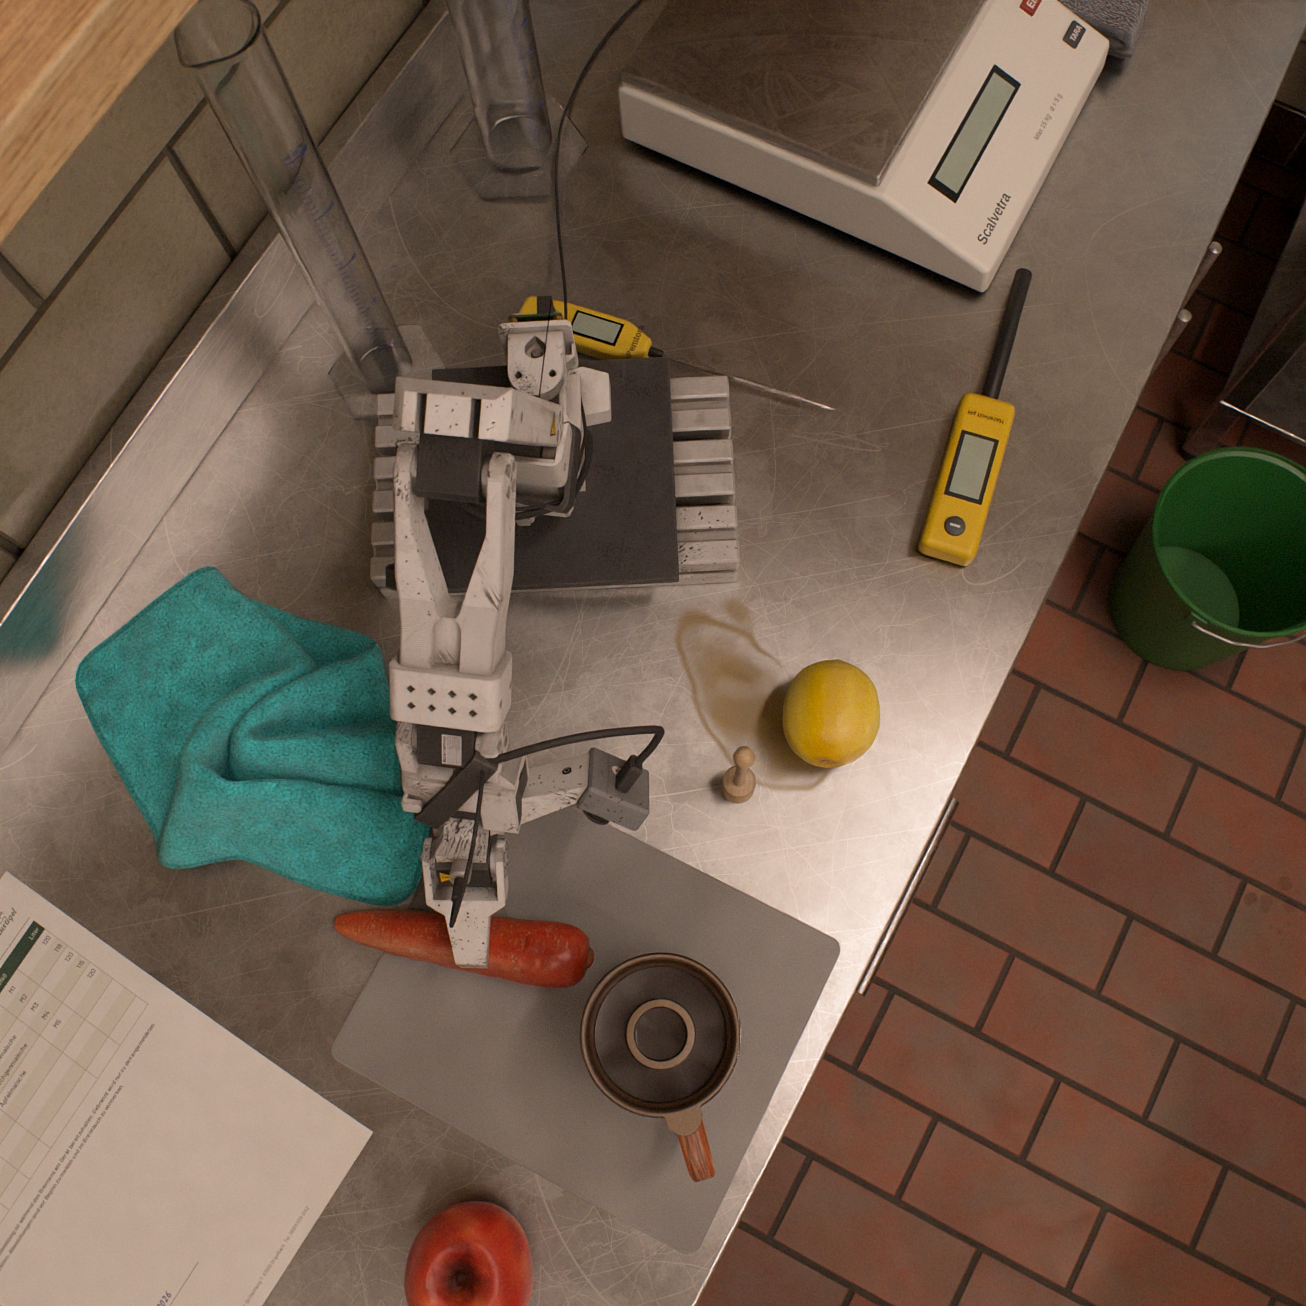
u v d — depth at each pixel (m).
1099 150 0.884
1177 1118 1.522
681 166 0.891
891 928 0.838
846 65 0.822
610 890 0.741
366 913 0.719
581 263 0.870
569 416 0.760
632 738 0.769
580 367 0.777
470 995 0.726
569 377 0.767
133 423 0.756
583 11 0.937
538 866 0.746
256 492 0.827
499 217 0.884
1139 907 1.600
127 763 0.772
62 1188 0.702
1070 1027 1.560
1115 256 0.857
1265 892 1.599
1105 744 1.665
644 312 0.856
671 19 0.838
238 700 0.731
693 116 0.831
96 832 0.764
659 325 0.853
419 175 0.897
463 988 0.727
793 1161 1.526
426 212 0.887
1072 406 0.825
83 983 0.737
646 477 0.769
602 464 0.773
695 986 0.624
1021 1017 1.566
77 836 0.763
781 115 0.811
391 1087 0.712
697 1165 0.604
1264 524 1.596
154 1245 0.692
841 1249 1.494
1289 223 1.893
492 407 0.511
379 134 0.841
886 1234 1.497
